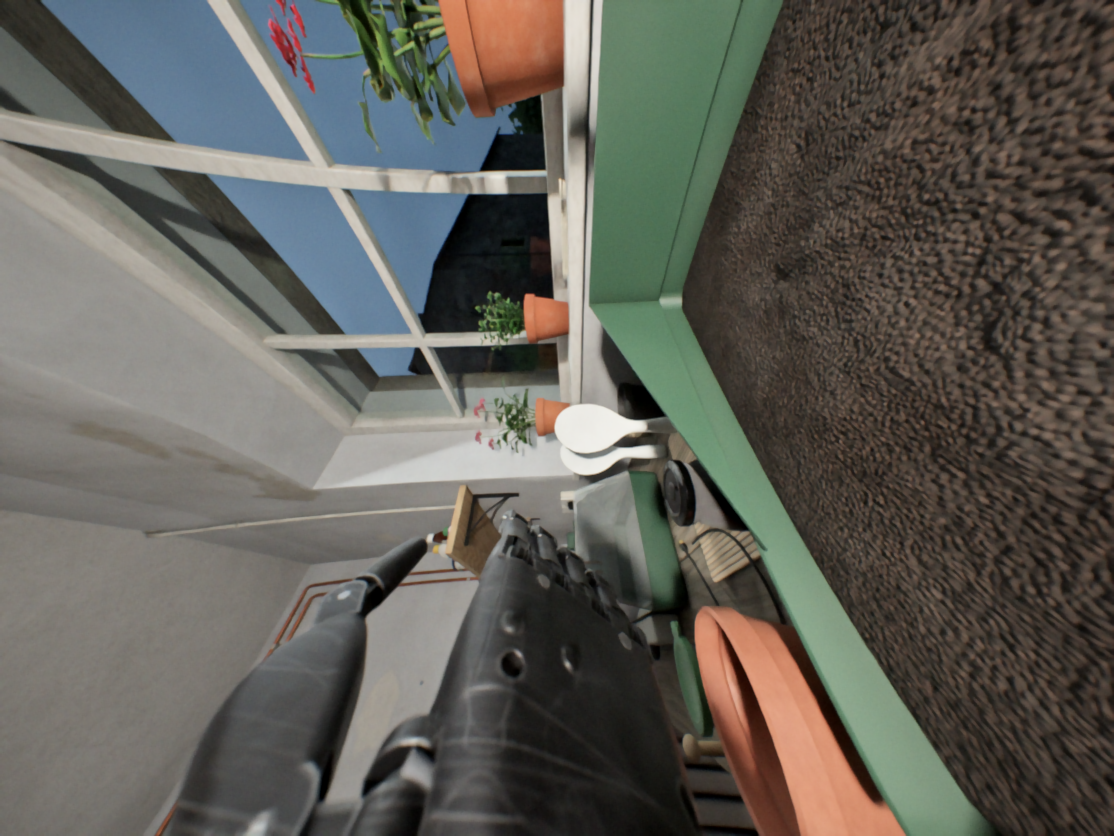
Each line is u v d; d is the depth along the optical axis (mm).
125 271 693
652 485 627
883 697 160
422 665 1439
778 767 223
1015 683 126
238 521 1169
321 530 1320
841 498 174
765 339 226
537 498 1182
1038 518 116
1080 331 104
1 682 1003
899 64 151
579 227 401
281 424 934
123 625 1149
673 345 318
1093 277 105
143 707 1217
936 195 132
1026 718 125
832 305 173
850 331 164
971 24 133
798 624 175
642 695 101
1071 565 112
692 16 222
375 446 1127
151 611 1196
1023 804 133
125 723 1190
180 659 1277
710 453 234
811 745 172
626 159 269
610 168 272
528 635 88
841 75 180
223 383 809
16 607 1000
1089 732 115
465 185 575
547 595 109
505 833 58
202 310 751
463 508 1020
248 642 1467
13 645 1005
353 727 1348
